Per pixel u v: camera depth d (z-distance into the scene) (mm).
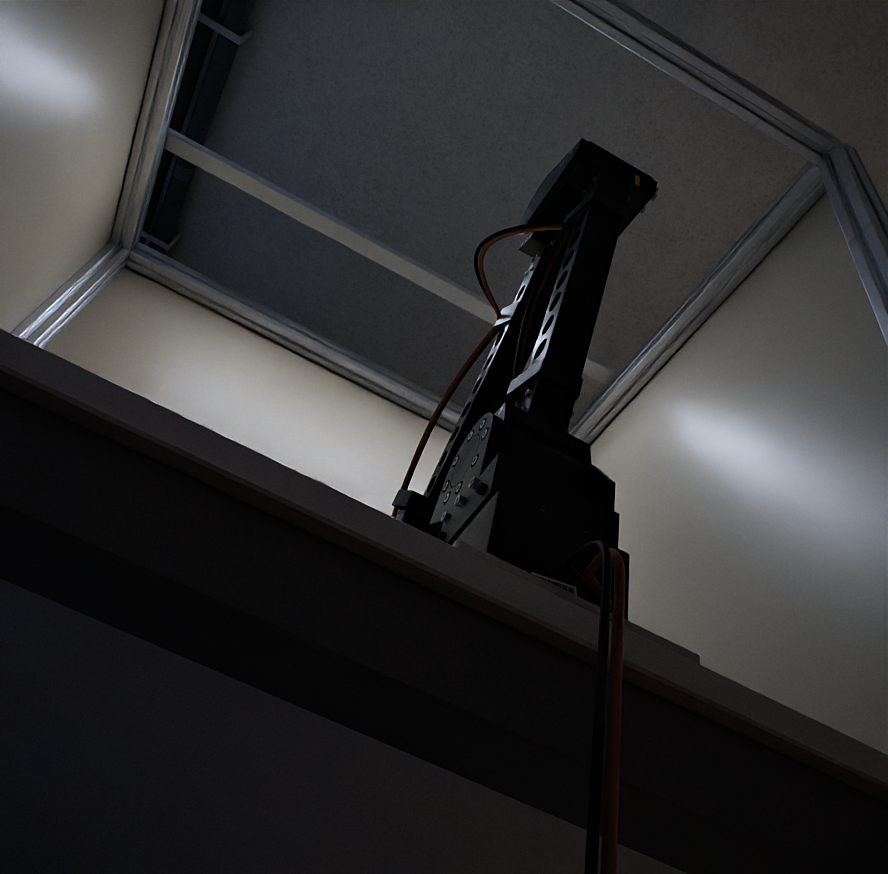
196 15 1275
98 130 1244
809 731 369
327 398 1599
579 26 1707
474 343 2286
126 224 1533
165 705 453
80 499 292
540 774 325
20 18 894
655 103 1778
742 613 925
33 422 304
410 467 781
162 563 290
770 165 1816
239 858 588
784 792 352
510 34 1743
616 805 263
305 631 298
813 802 355
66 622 415
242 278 2294
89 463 303
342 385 1643
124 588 295
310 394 1585
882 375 901
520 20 1722
